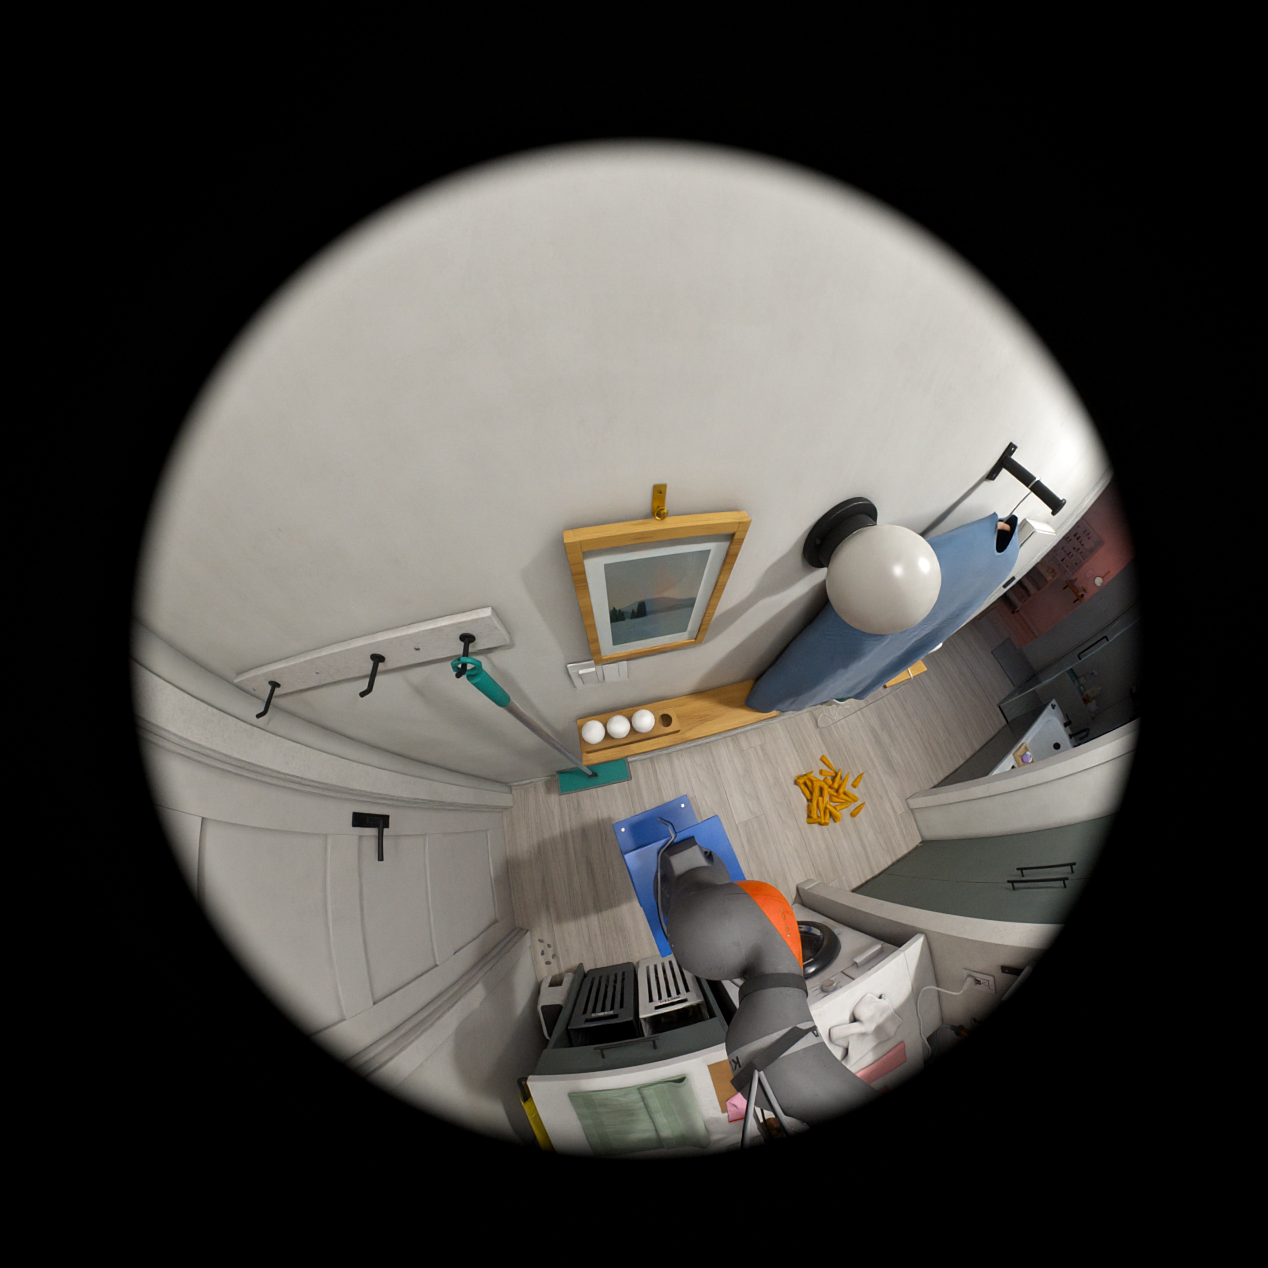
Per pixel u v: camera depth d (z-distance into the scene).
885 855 1.302
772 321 0.143
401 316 0.095
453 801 0.945
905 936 0.562
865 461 0.264
